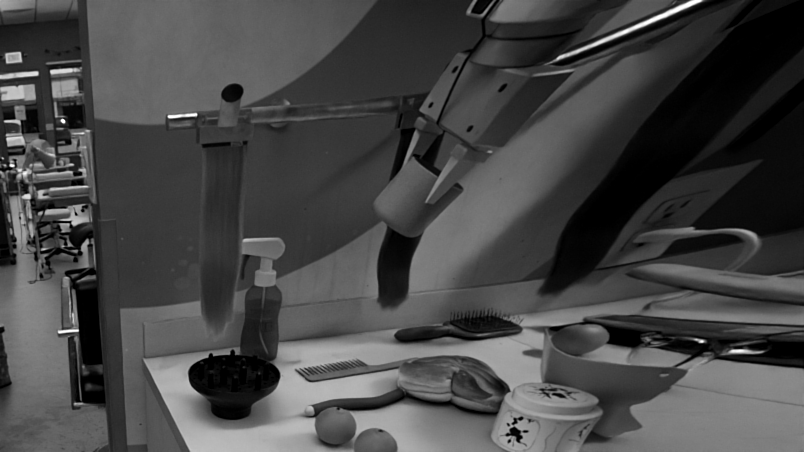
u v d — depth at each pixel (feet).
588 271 2.786
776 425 2.242
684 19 2.381
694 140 2.547
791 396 2.402
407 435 2.315
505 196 3.057
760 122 3.071
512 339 3.097
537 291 2.852
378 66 2.647
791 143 3.158
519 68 1.885
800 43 2.463
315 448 2.289
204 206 2.437
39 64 33.034
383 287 2.709
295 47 2.563
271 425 2.478
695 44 2.865
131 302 3.131
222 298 2.670
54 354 10.618
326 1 2.493
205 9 2.446
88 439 7.685
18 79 33.397
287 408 2.603
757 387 2.469
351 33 2.565
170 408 2.696
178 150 2.749
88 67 2.569
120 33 2.457
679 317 3.128
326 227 3.035
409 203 2.219
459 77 2.074
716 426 2.243
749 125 3.082
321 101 2.696
